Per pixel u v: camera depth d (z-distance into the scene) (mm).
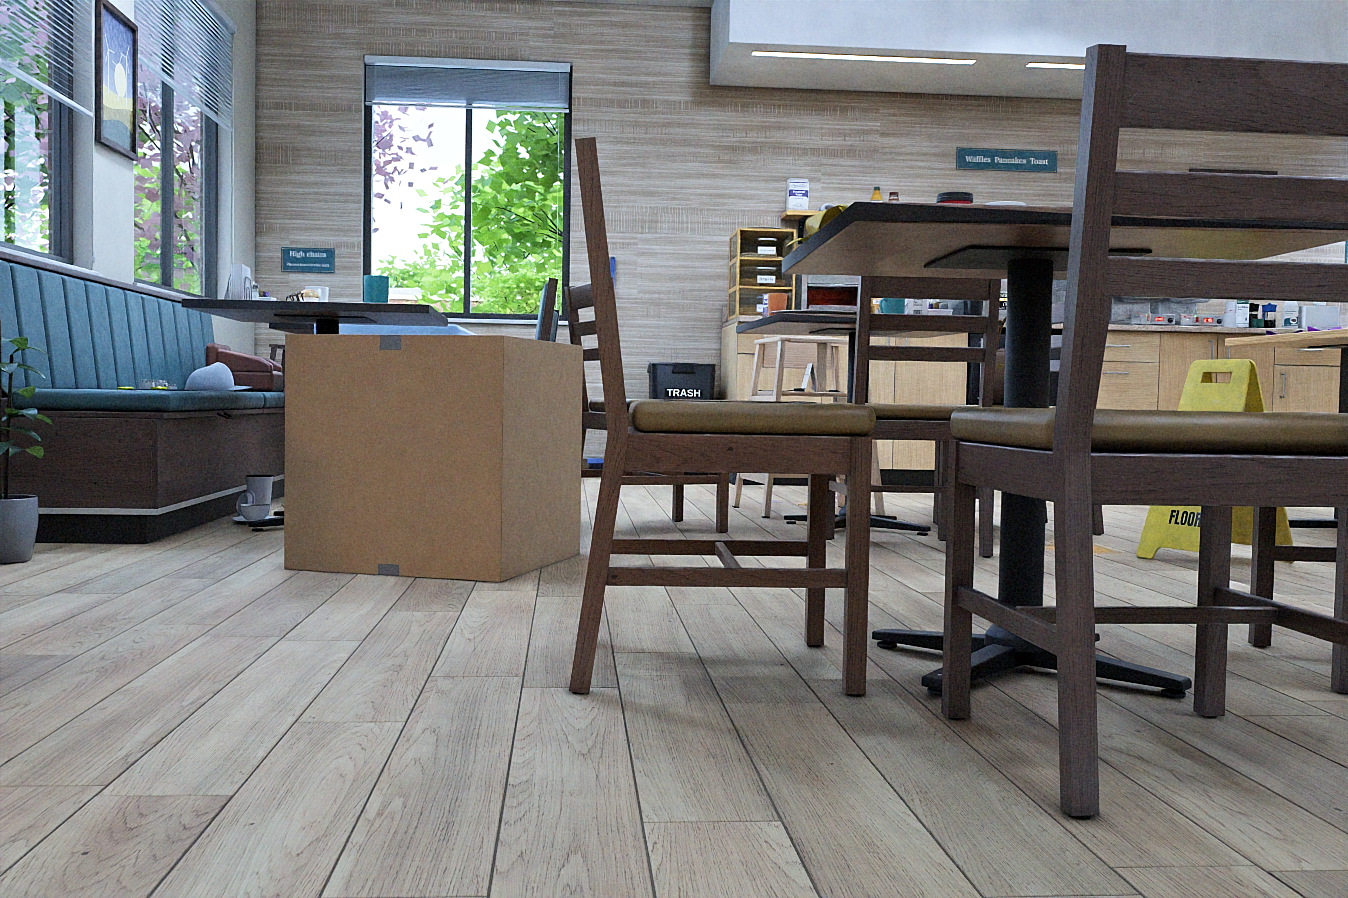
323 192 7176
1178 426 1485
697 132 7331
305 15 7123
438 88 7195
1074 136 7513
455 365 3114
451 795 1450
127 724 1731
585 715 1825
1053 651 1475
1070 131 7510
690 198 7346
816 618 2361
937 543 4140
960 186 7471
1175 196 1402
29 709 1803
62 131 4661
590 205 1917
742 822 1376
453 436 3122
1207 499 1459
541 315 4227
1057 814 1421
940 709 1899
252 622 2511
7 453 3345
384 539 3183
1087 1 6569
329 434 3212
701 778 1533
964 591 1791
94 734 1678
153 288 5369
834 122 7393
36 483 3692
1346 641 1553
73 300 4316
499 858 1256
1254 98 1391
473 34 7203
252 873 1206
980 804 1452
